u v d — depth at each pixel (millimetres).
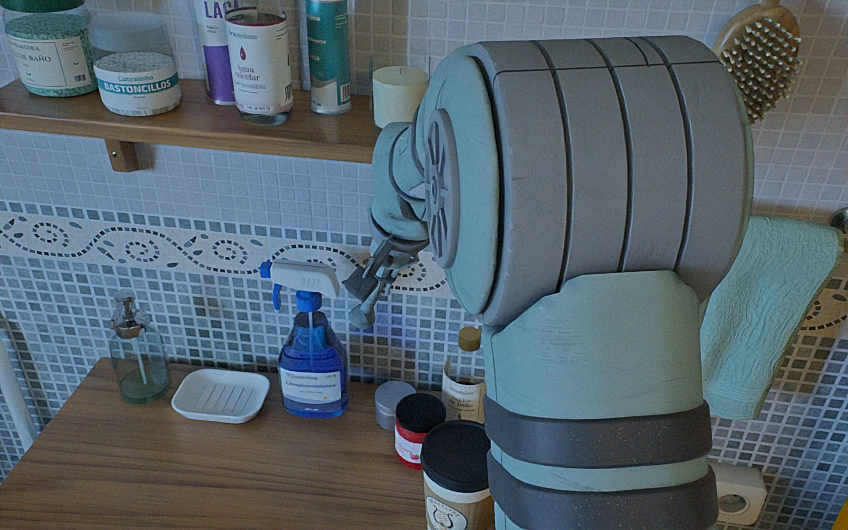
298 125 779
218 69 795
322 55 770
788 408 1043
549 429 238
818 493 1123
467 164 236
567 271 236
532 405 243
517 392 249
